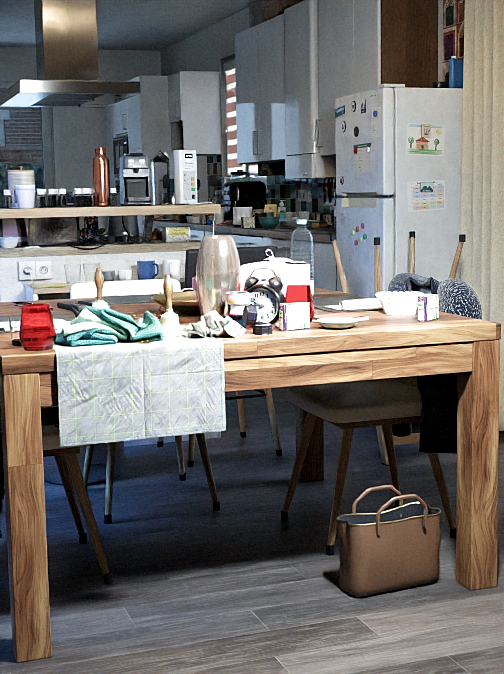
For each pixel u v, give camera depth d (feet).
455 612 9.534
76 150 35.232
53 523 12.332
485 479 9.944
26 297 15.938
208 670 8.467
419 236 16.755
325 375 9.290
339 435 16.493
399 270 16.708
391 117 16.359
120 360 8.628
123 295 13.032
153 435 8.800
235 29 28.570
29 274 15.916
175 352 8.775
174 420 8.841
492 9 15.690
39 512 8.577
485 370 9.807
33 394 8.450
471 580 10.025
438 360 9.646
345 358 9.335
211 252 9.743
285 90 22.117
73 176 35.298
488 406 9.862
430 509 10.316
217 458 15.205
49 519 12.487
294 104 21.704
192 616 9.552
